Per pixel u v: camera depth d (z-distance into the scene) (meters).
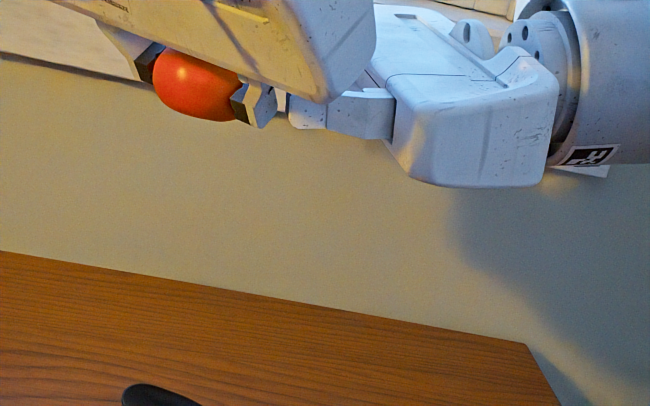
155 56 0.469
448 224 0.866
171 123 0.811
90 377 0.670
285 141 0.824
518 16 0.529
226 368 0.723
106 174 0.823
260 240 0.857
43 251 0.845
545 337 0.917
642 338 0.925
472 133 0.397
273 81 0.390
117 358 0.700
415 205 0.856
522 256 0.883
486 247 0.877
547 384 0.826
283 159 0.830
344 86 0.376
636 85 0.466
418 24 0.537
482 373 0.816
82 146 0.812
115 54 0.768
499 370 0.829
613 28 0.466
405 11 0.553
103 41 0.764
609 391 0.945
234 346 0.757
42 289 0.772
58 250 0.846
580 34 0.463
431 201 0.856
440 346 0.844
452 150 0.398
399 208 0.856
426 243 0.871
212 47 0.399
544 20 0.495
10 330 0.704
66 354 0.690
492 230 0.871
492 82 0.441
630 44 0.465
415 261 0.877
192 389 0.685
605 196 0.867
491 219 0.867
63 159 0.815
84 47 0.765
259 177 0.835
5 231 0.836
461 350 0.847
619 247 0.887
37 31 0.757
